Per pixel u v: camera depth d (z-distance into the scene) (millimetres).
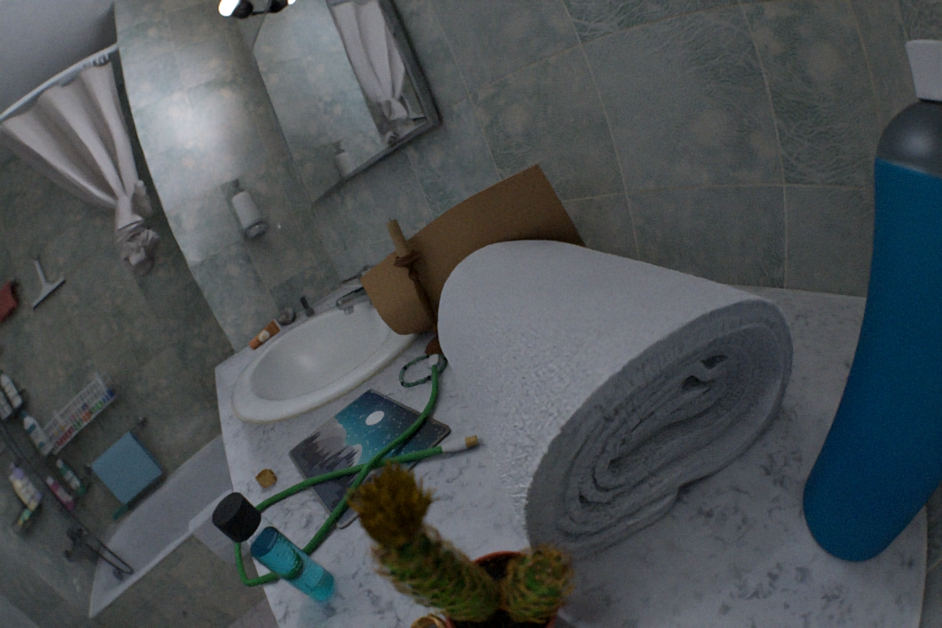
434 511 246
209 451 1402
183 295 1302
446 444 296
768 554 119
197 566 871
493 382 208
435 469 286
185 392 1348
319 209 1035
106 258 986
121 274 1057
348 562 222
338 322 893
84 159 518
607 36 277
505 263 321
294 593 202
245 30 715
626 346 134
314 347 909
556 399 144
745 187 279
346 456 338
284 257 1067
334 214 979
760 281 321
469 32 377
